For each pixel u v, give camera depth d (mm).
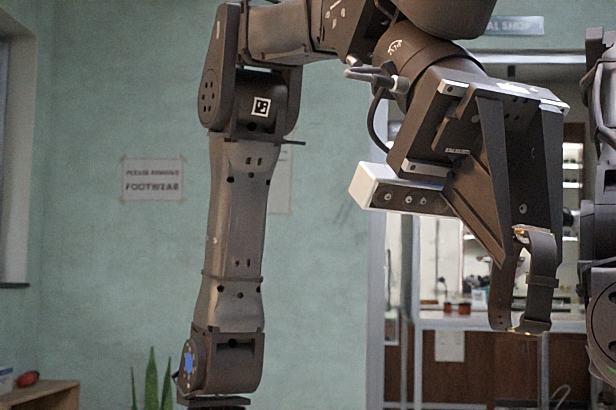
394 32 674
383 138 4546
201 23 4494
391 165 612
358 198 652
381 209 653
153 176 4435
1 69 4293
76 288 4407
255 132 942
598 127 703
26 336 4244
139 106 4474
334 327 4313
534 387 8541
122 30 4516
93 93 4494
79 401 3981
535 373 8553
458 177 601
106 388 4352
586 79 813
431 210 671
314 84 4430
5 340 4003
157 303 4376
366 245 4341
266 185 949
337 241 4351
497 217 555
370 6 686
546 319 525
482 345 7106
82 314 4393
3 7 3929
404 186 650
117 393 4347
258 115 933
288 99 943
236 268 942
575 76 8962
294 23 811
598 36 801
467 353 7107
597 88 741
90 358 4371
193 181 4422
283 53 849
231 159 927
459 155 598
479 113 566
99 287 4401
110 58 4506
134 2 4526
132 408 3966
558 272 9022
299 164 4398
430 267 9103
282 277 4351
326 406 4281
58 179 4464
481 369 7089
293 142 953
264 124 943
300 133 4412
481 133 586
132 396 4085
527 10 4401
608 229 624
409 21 678
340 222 4359
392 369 7131
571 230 9053
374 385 4328
